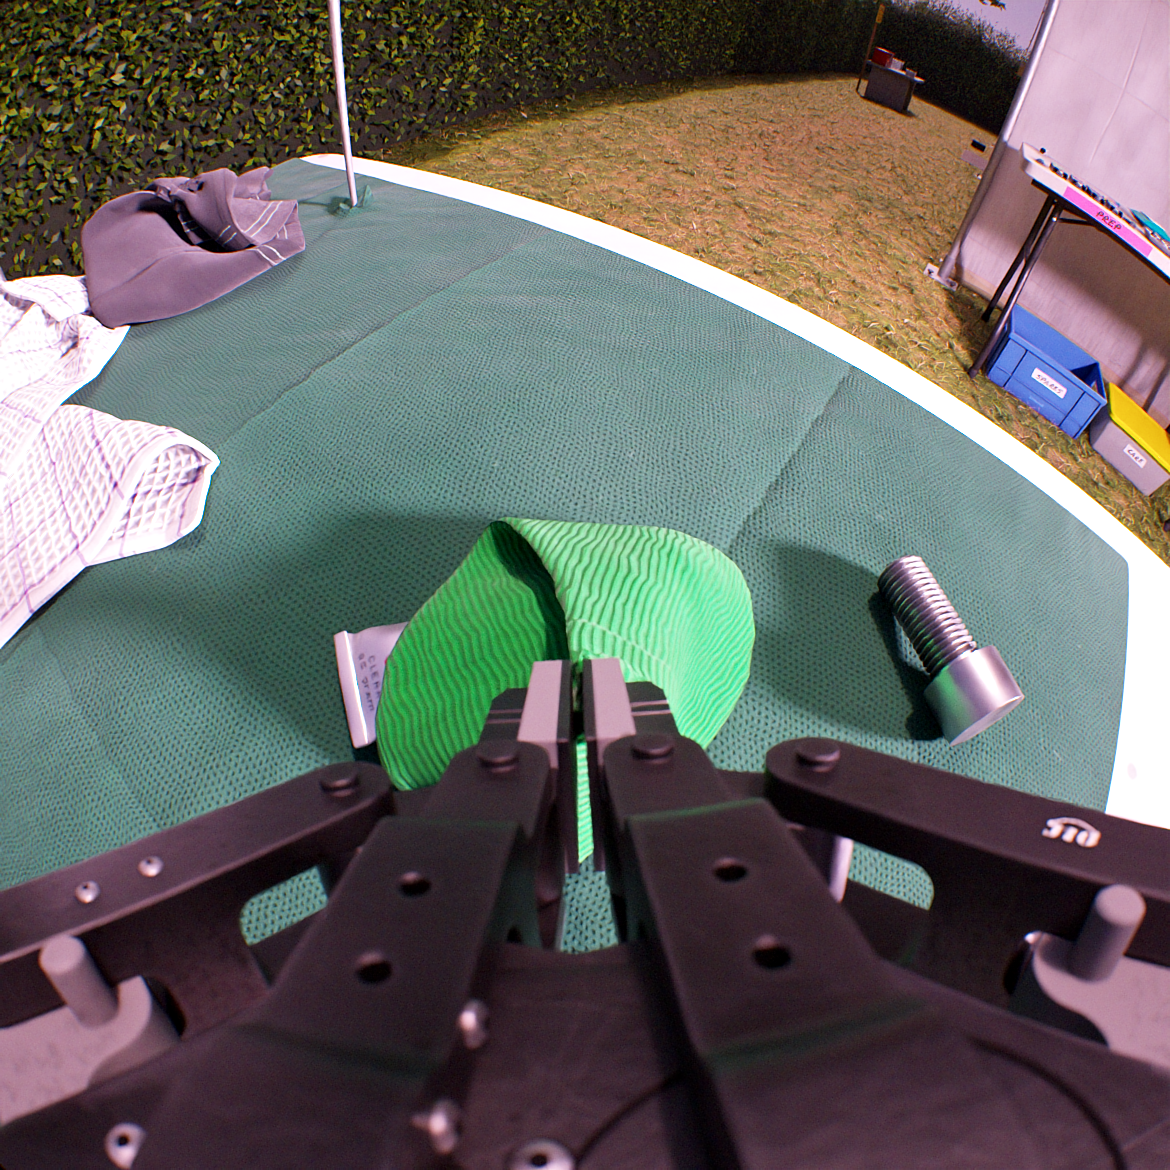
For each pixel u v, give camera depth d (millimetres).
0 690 150
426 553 200
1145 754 181
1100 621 214
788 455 241
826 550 217
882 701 186
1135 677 201
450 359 254
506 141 2268
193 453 207
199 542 194
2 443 199
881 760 61
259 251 272
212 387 238
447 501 213
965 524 233
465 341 262
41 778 138
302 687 171
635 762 67
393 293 281
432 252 306
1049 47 991
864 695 187
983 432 272
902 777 57
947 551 224
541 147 2235
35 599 167
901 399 273
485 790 62
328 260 300
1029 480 258
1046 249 1592
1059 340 1541
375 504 209
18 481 194
